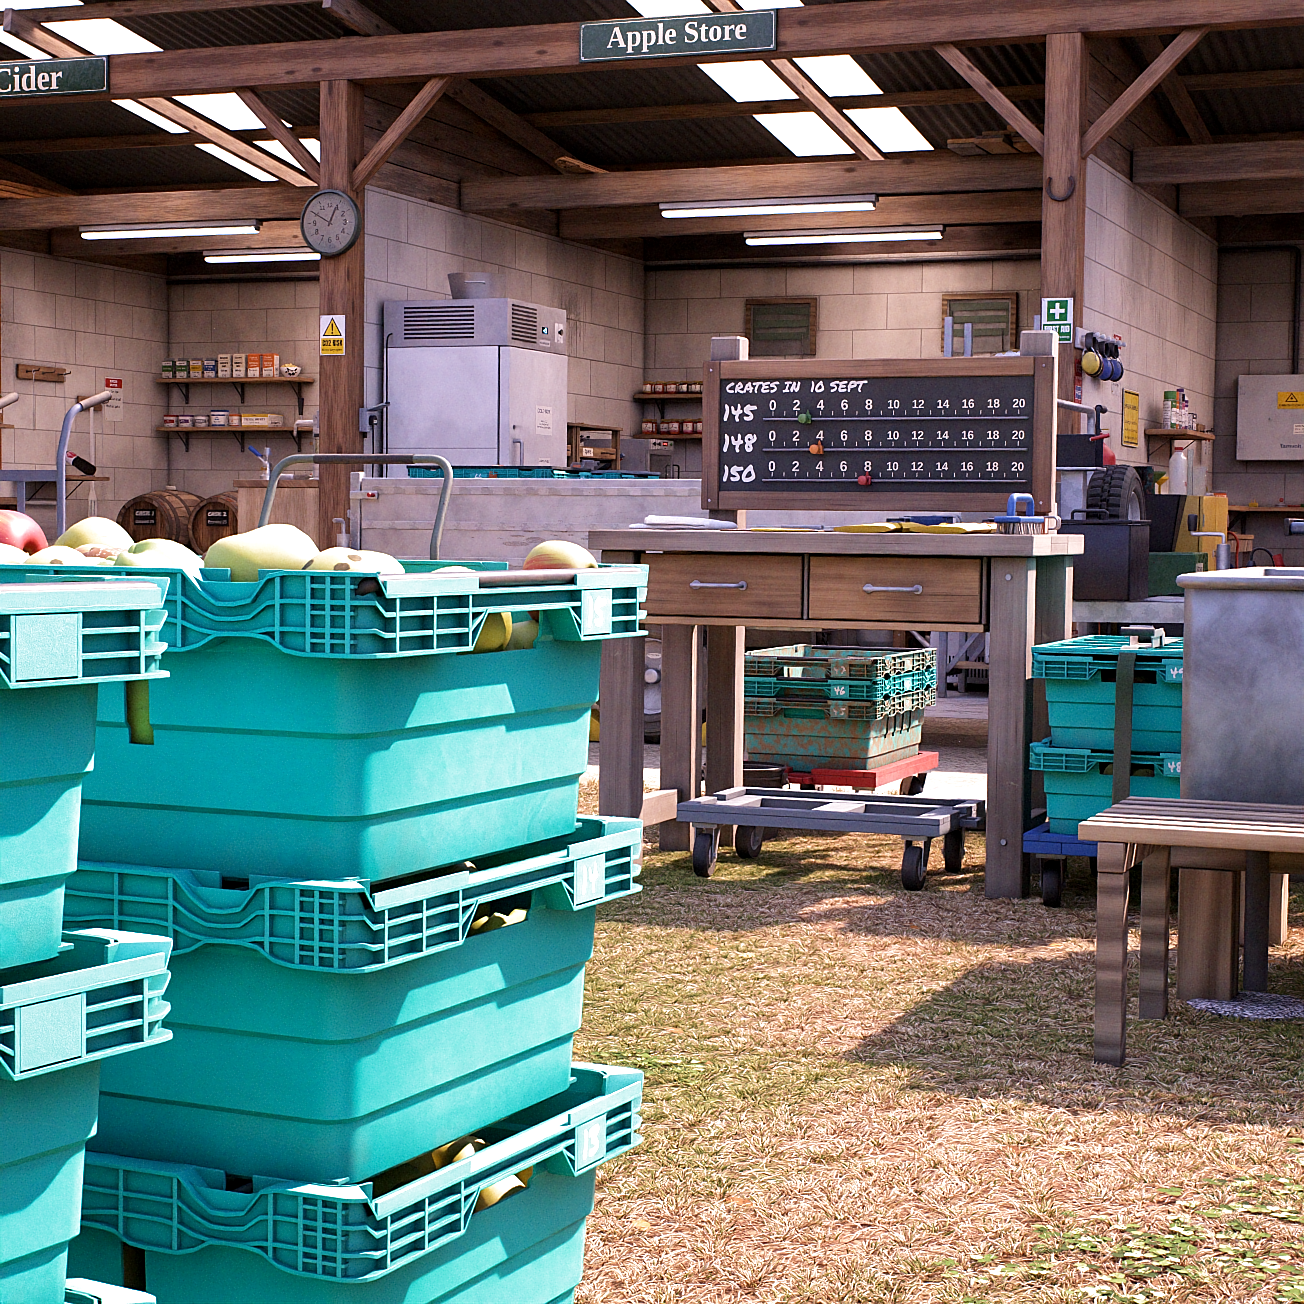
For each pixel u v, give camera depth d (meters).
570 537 8.843
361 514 9.157
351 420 12.429
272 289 17.108
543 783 1.738
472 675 1.618
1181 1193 2.944
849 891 5.307
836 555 5.555
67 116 14.830
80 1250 1.605
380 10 12.534
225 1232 1.531
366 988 1.521
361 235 12.469
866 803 5.692
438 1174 1.561
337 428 12.398
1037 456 5.642
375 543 9.138
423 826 1.590
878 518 8.412
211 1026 1.548
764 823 5.435
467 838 1.645
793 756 6.385
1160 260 12.936
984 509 5.694
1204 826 3.624
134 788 1.572
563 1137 1.731
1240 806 3.876
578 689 1.763
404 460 7.403
